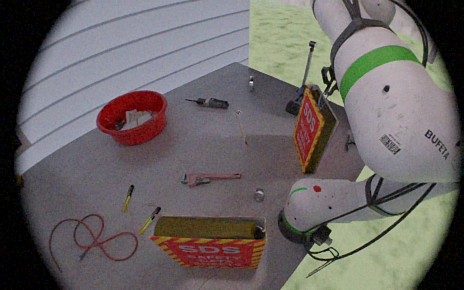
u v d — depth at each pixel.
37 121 0.928
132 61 1.181
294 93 1.352
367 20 0.270
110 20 0.962
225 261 0.554
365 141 0.221
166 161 0.952
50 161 0.959
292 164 0.928
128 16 1.019
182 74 1.510
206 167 0.923
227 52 1.722
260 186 0.849
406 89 0.191
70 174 0.900
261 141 1.036
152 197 0.818
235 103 1.278
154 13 1.114
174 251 0.486
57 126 1.032
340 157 0.953
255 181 0.866
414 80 0.192
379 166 0.211
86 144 1.043
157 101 1.157
